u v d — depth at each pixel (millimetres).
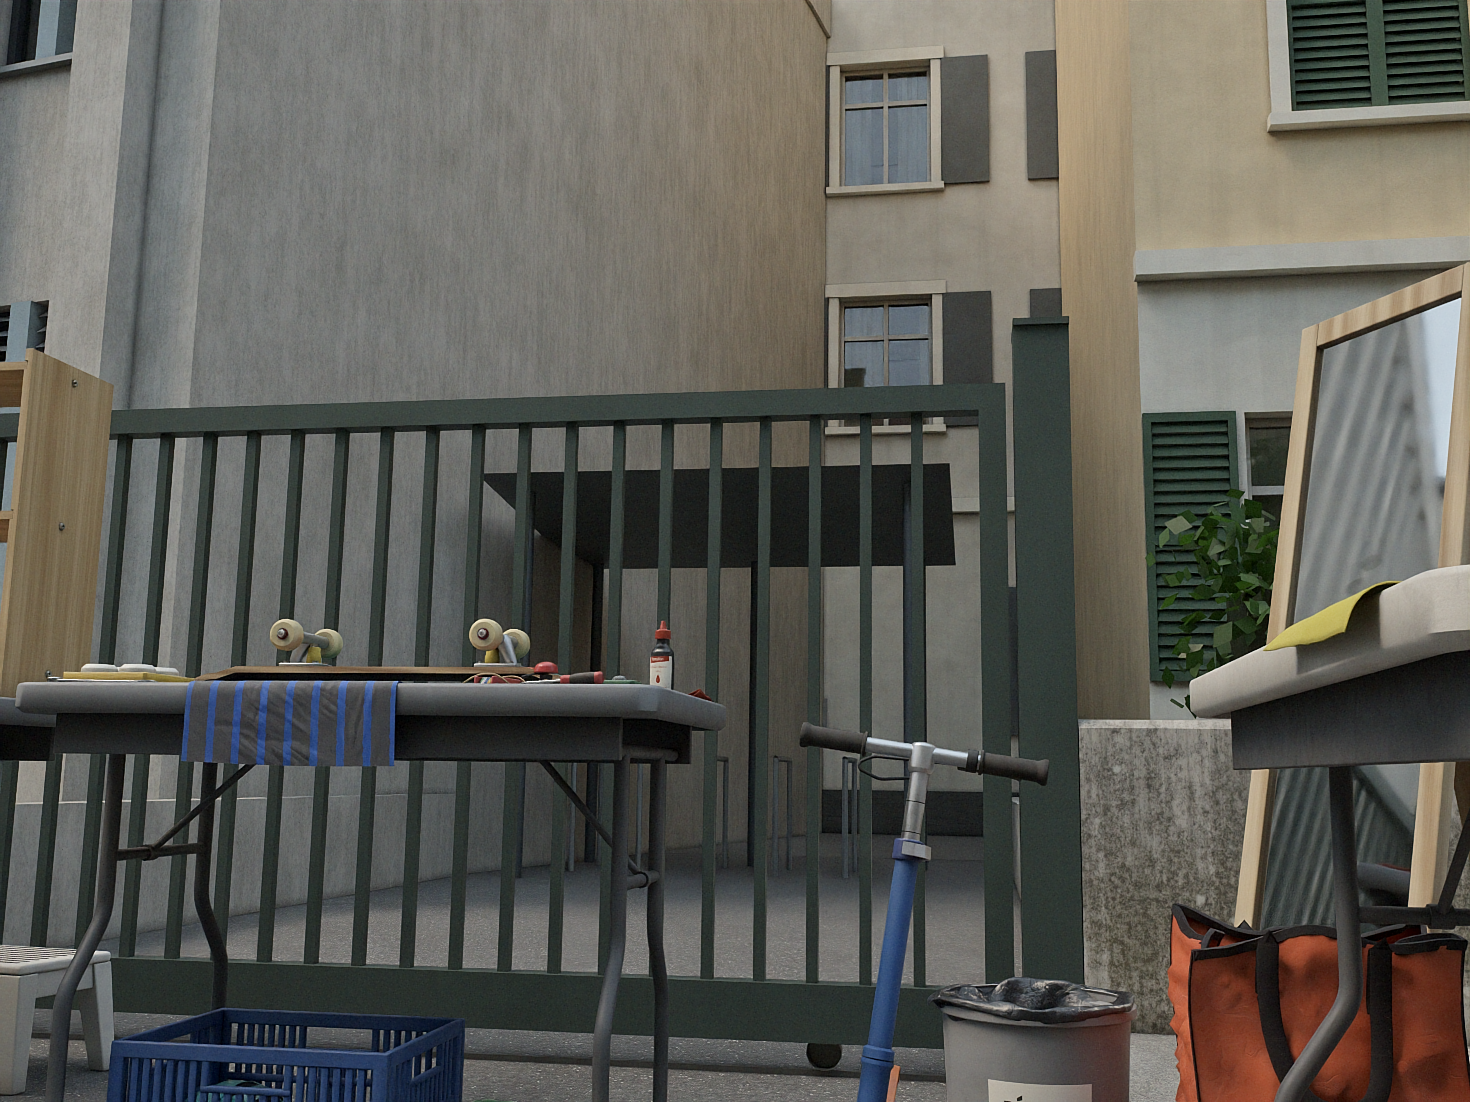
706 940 3070
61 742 2131
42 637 2524
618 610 3219
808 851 3065
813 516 3179
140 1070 2176
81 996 2955
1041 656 3003
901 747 2109
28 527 2490
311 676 2569
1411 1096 1603
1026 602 3026
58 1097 2071
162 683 2076
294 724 2025
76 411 2627
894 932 2028
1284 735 1337
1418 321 2198
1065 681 2987
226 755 2034
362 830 3235
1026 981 1983
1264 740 1430
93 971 2947
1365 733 1058
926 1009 2957
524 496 3299
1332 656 989
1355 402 2283
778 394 3219
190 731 2048
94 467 2679
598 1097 1969
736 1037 3011
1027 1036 1747
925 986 2981
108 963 2983
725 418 3249
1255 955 1656
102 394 2706
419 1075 2177
